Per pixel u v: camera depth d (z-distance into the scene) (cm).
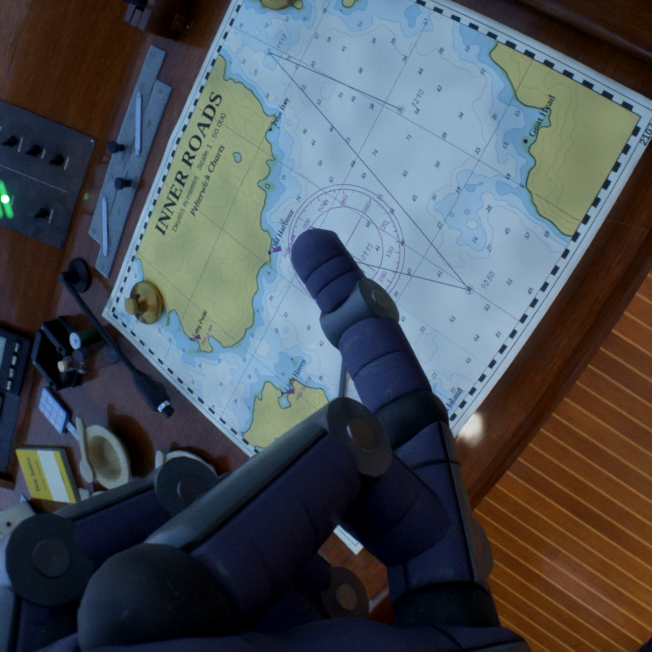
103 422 79.6
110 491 11.0
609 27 42.1
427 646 7.6
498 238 50.3
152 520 10.9
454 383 52.6
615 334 121.8
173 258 70.1
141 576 6.1
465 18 51.0
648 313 117.8
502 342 50.2
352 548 57.5
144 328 73.5
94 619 5.7
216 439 68.0
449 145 52.4
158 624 5.6
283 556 7.6
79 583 8.8
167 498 11.6
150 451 74.5
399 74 54.6
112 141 72.2
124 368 76.2
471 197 51.5
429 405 14.5
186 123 68.4
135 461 76.4
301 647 6.6
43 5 68.6
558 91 47.1
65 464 84.7
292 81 60.7
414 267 54.5
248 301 64.5
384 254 56.0
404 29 54.1
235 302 65.4
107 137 76.1
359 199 57.2
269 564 7.4
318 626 7.4
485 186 50.8
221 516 7.6
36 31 69.7
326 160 58.9
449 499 11.8
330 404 11.5
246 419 65.4
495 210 50.4
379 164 56.0
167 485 11.9
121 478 74.0
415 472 12.5
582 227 46.4
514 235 49.5
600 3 42.1
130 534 10.3
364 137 56.6
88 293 79.5
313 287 17.8
